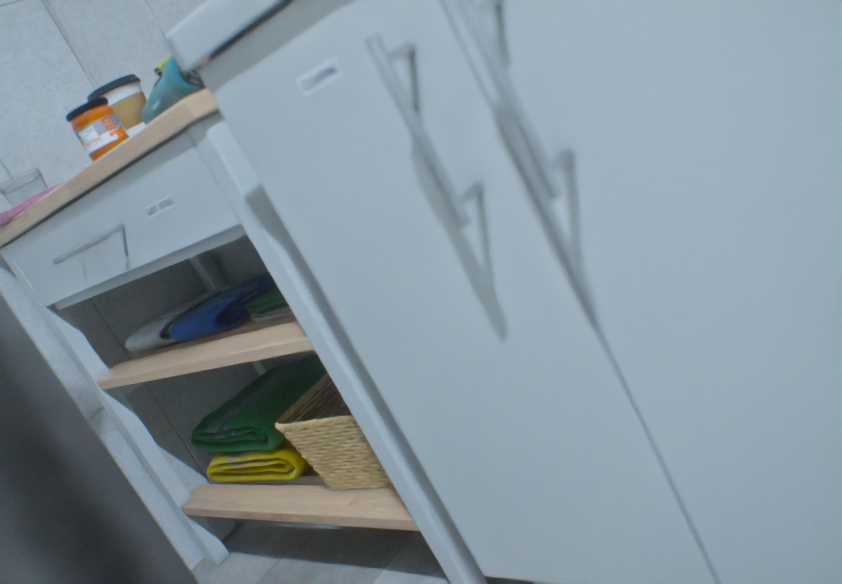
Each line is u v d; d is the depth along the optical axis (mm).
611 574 833
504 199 669
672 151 562
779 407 617
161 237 1133
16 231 1372
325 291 872
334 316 1043
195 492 1649
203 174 1001
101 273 1294
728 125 531
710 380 641
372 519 1192
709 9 502
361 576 1358
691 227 583
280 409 1427
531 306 711
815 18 471
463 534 955
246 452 1536
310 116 751
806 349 579
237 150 981
